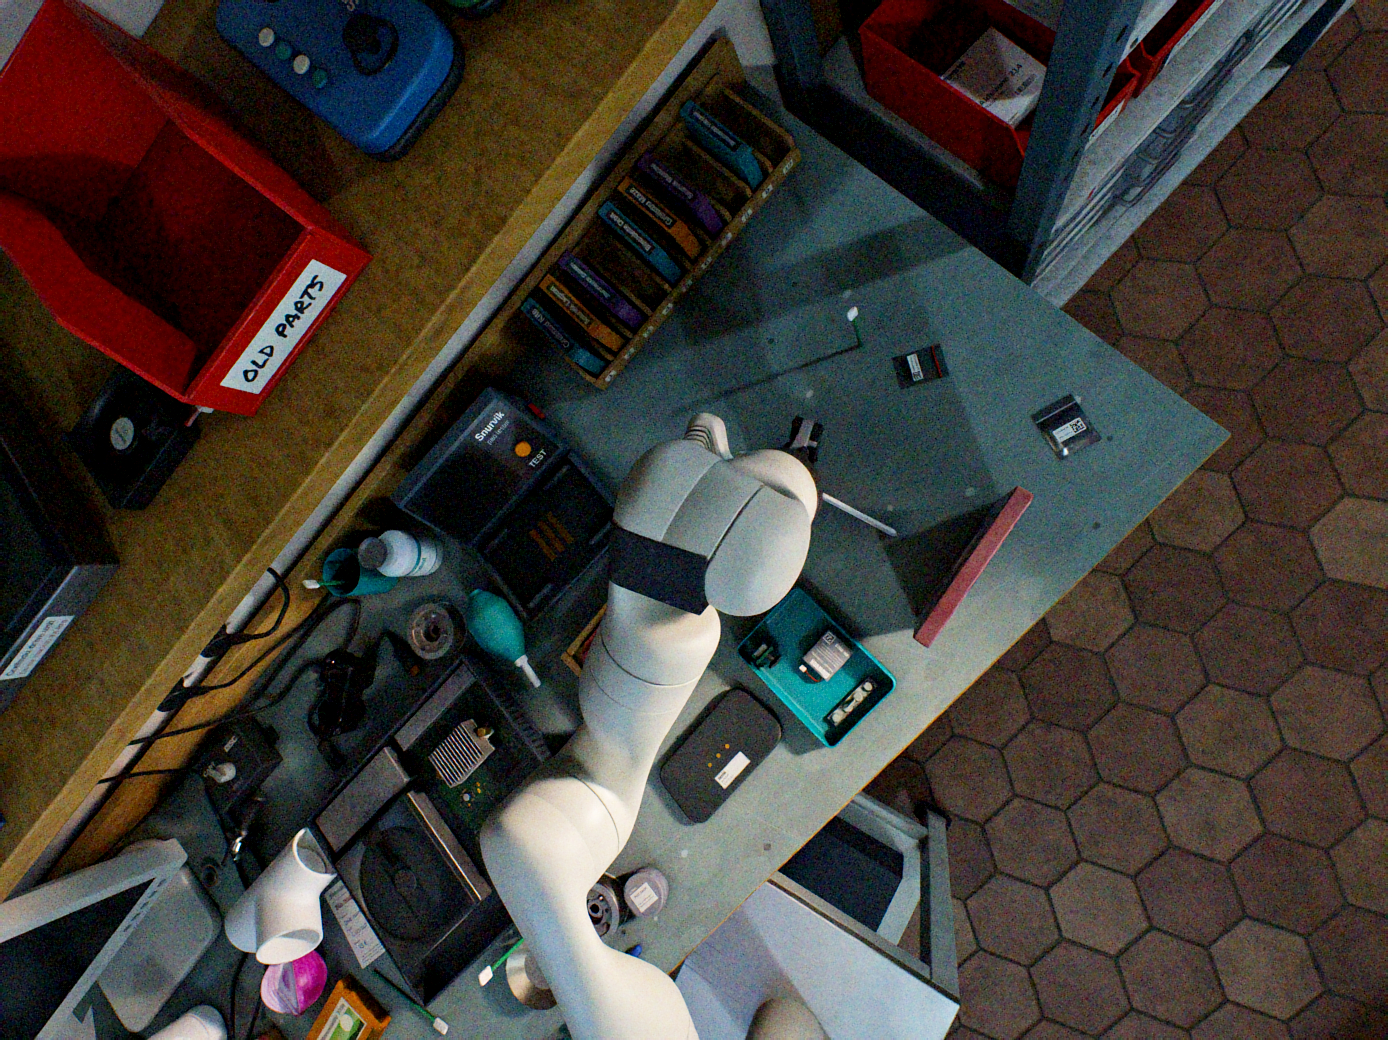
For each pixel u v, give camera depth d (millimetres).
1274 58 1361
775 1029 862
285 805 957
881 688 734
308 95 359
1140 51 736
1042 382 711
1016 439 714
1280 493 1390
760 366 801
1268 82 1361
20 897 756
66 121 383
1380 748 1315
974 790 1517
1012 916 1477
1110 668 1457
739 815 771
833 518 764
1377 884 1302
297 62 360
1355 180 1390
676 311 837
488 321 855
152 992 983
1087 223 1077
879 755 732
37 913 754
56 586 385
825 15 856
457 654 893
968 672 712
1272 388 1407
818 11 841
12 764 422
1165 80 787
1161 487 673
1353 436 1362
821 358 780
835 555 760
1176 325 1466
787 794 757
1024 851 1480
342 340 370
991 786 1507
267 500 378
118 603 406
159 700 412
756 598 370
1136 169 1054
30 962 801
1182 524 1436
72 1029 1043
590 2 339
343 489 886
